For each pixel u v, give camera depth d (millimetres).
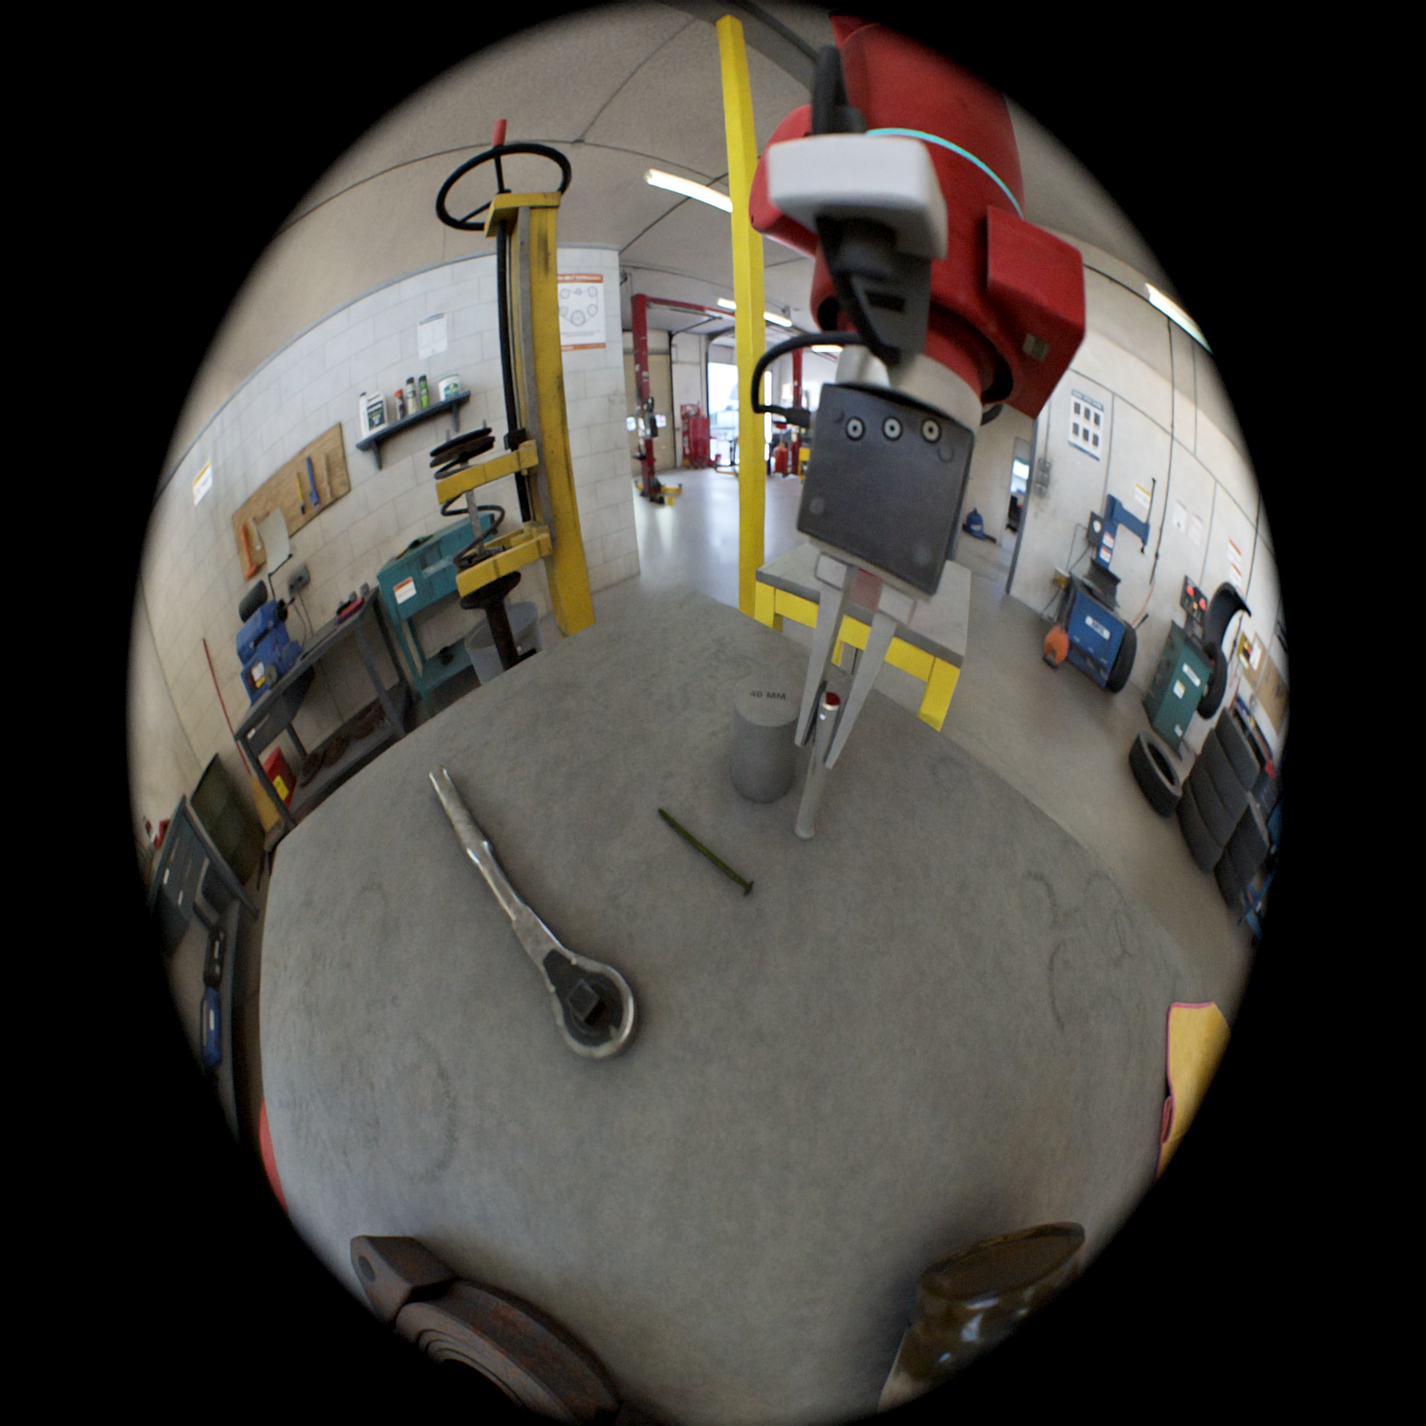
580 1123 107
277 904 124
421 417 1295
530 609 1593
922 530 99
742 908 189
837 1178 84
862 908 181
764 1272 54
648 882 202
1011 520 7378
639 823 232
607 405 2242
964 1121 83
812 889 193
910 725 285
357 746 1364
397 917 165
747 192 730
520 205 240
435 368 1234
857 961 160
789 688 225
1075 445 1610
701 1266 59
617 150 1101
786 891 194
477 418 1631
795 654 370
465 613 2163
